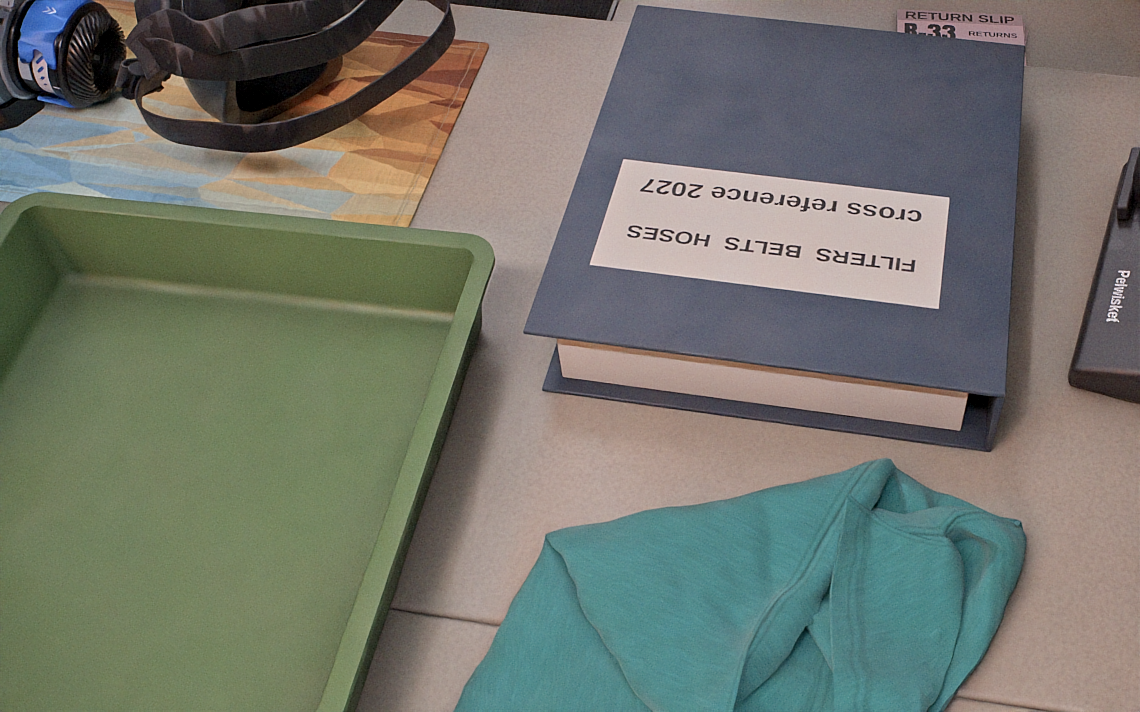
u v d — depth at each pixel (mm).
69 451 759
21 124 934
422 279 803
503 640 673
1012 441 769
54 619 693
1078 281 846
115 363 799
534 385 794
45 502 738
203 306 827
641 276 775
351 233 788
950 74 887
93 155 914
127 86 873
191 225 797
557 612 682
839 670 651
